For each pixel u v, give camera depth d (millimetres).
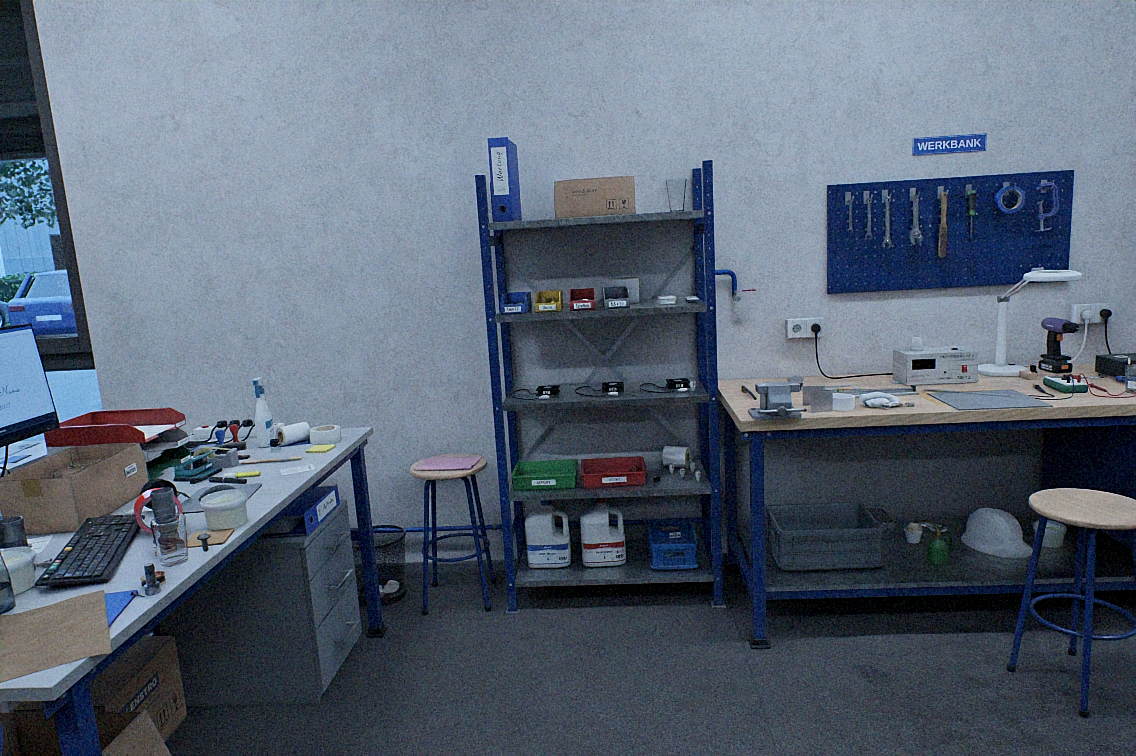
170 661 2573
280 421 3589
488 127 3296
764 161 3259
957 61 3146
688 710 2523
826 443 3465
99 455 2398
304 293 3472
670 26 3182
